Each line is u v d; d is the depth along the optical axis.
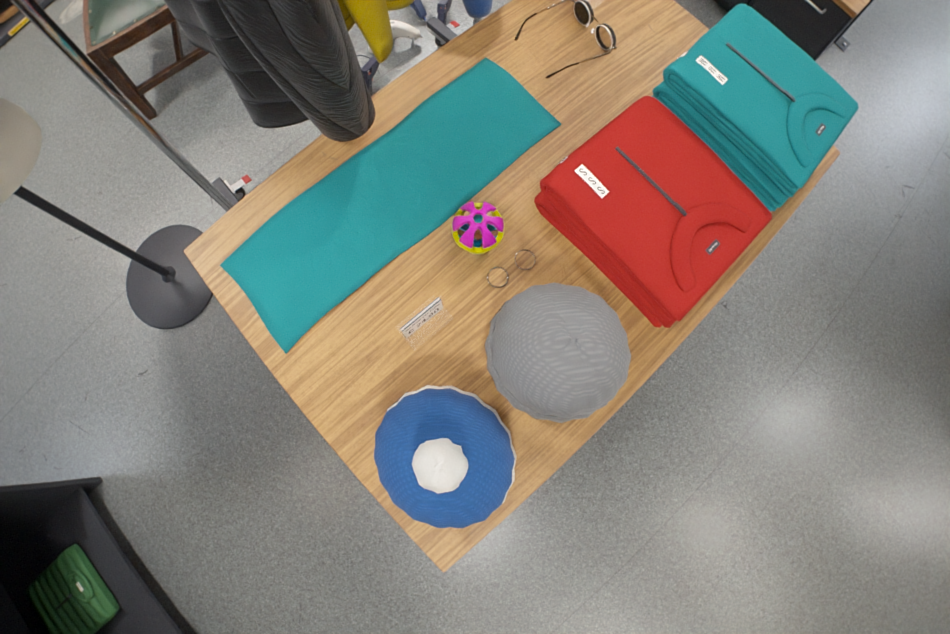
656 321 0.821
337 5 0.683
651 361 0.817
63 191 1.751
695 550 1.474
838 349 1.627
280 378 0.806
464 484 0.607
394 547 1.478
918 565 1.433
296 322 0.822
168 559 1.446
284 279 0.839
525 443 0.786
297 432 1.556
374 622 1.420
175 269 1.654
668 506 1.509
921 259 1.714
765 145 0.743
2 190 0.803
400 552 1.474
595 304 0.675
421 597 1.442
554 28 0.970
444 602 1.439
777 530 1.484
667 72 0.790
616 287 0.845
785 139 0.750
